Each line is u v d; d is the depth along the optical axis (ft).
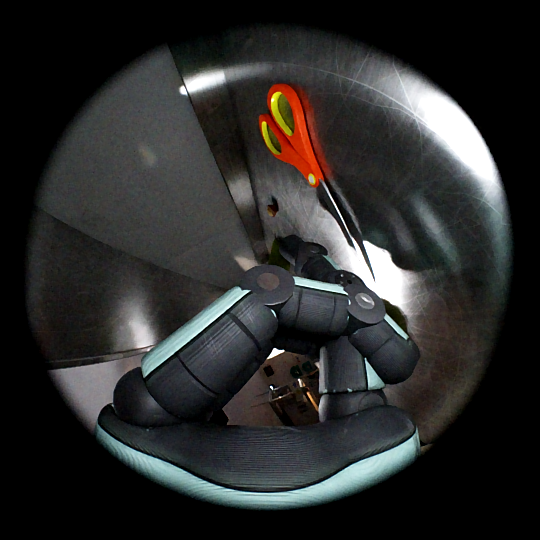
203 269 2.093
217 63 0.220
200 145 0.632
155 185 0.689
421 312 0.168
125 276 0.871
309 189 0.372
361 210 0.237
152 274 1.249
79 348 0.271
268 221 1.148
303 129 0.226
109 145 0.304
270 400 4.944
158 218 0.921
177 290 1.588
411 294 0.186
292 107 0.191
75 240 0.438
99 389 1.157
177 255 1.462
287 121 0.262
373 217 0.216
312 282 0.184
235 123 0.559
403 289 0.204
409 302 0.195
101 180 0.408
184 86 0.276
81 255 0.479
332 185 0.277
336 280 0.234
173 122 0.430
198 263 1.861
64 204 0.284
